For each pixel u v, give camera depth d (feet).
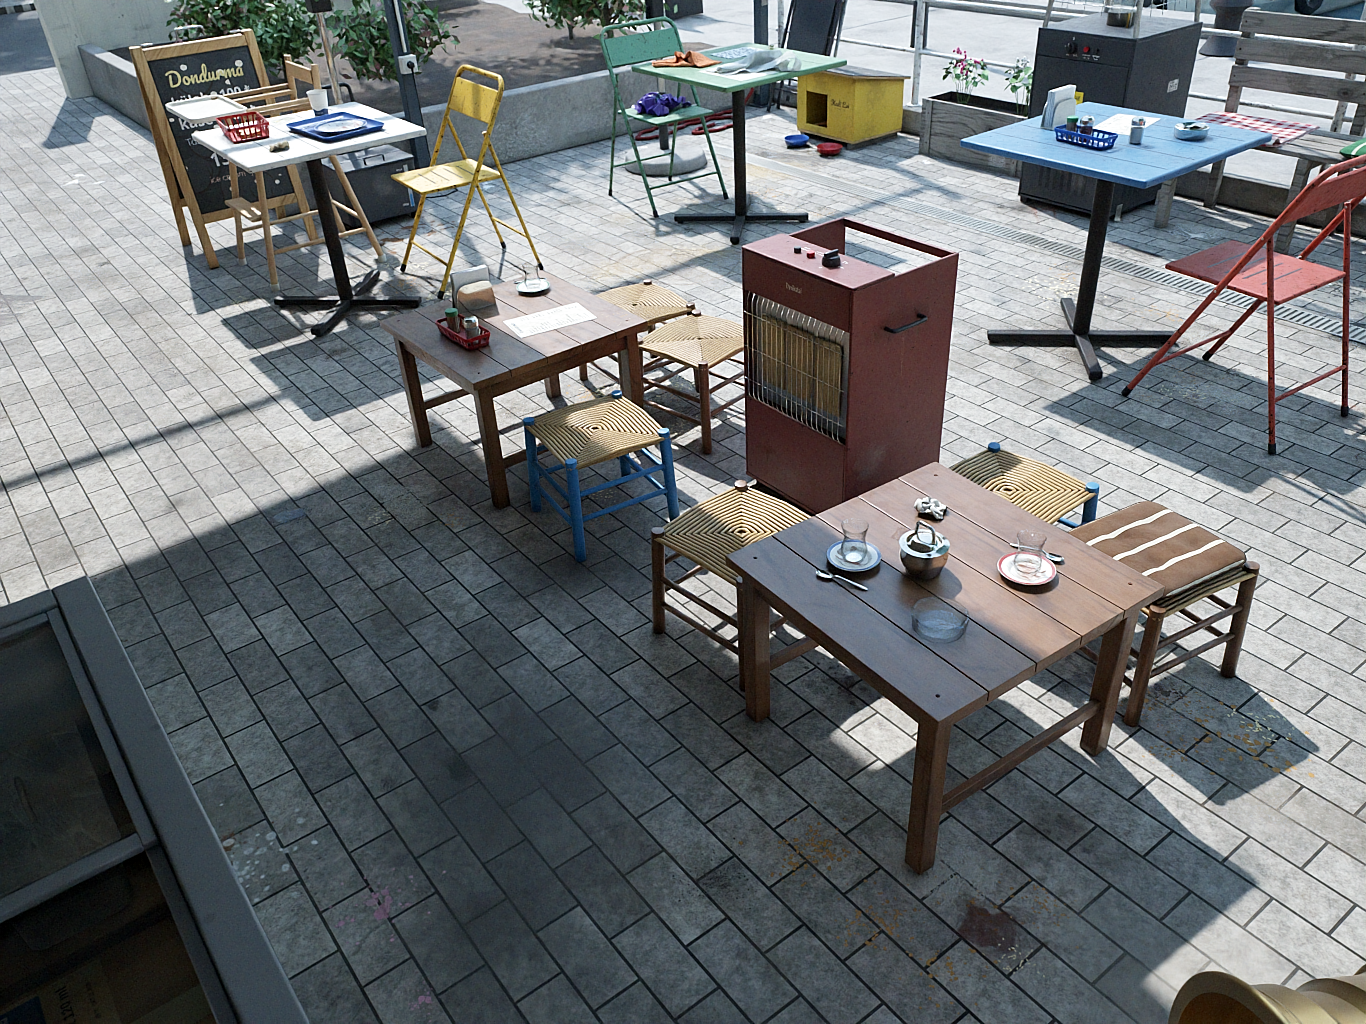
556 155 21.205
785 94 23.491
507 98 20.324
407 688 8.406
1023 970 6.126
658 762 7.611
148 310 15.444
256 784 7.646
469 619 9.086
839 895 6.610
